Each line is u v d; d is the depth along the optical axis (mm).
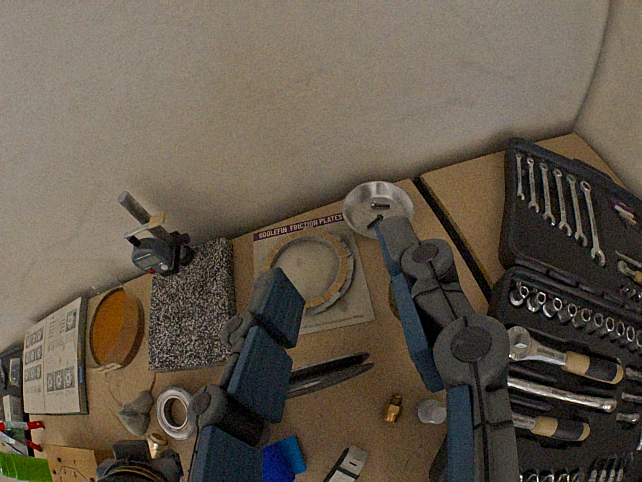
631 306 198
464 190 428
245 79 263
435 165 487
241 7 189
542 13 214
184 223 415
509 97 373
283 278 108
